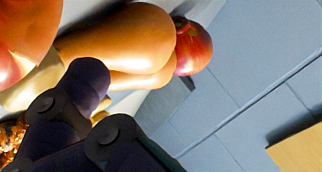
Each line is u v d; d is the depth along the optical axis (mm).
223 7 938
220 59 1056
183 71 702
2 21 183
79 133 138
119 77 623
